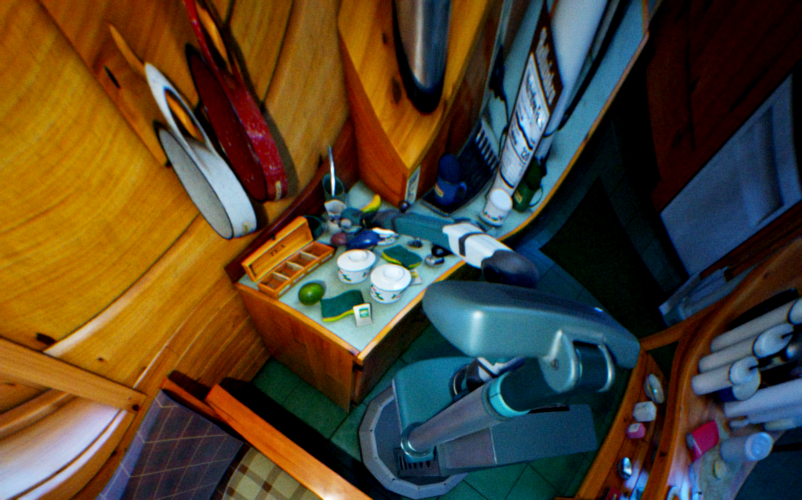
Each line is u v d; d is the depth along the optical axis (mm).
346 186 705
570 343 207
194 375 936
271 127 535
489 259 404
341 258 673
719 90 1834
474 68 702
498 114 820
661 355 2194
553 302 220
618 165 1974
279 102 536
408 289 804
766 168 1910
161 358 627
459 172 707
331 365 1049
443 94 639
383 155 647
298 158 586
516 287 233
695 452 1083
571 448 588
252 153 507
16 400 547
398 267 689
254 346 1281
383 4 604
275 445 1041
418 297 811
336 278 759
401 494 1551
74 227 426
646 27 915
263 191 519
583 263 1952
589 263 1968
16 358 443
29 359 449
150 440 612
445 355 1750
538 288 1854
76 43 392
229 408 1002
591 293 1968
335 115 621
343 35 587
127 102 415
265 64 513
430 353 1733
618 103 1922
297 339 989
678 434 1079
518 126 682
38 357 451
